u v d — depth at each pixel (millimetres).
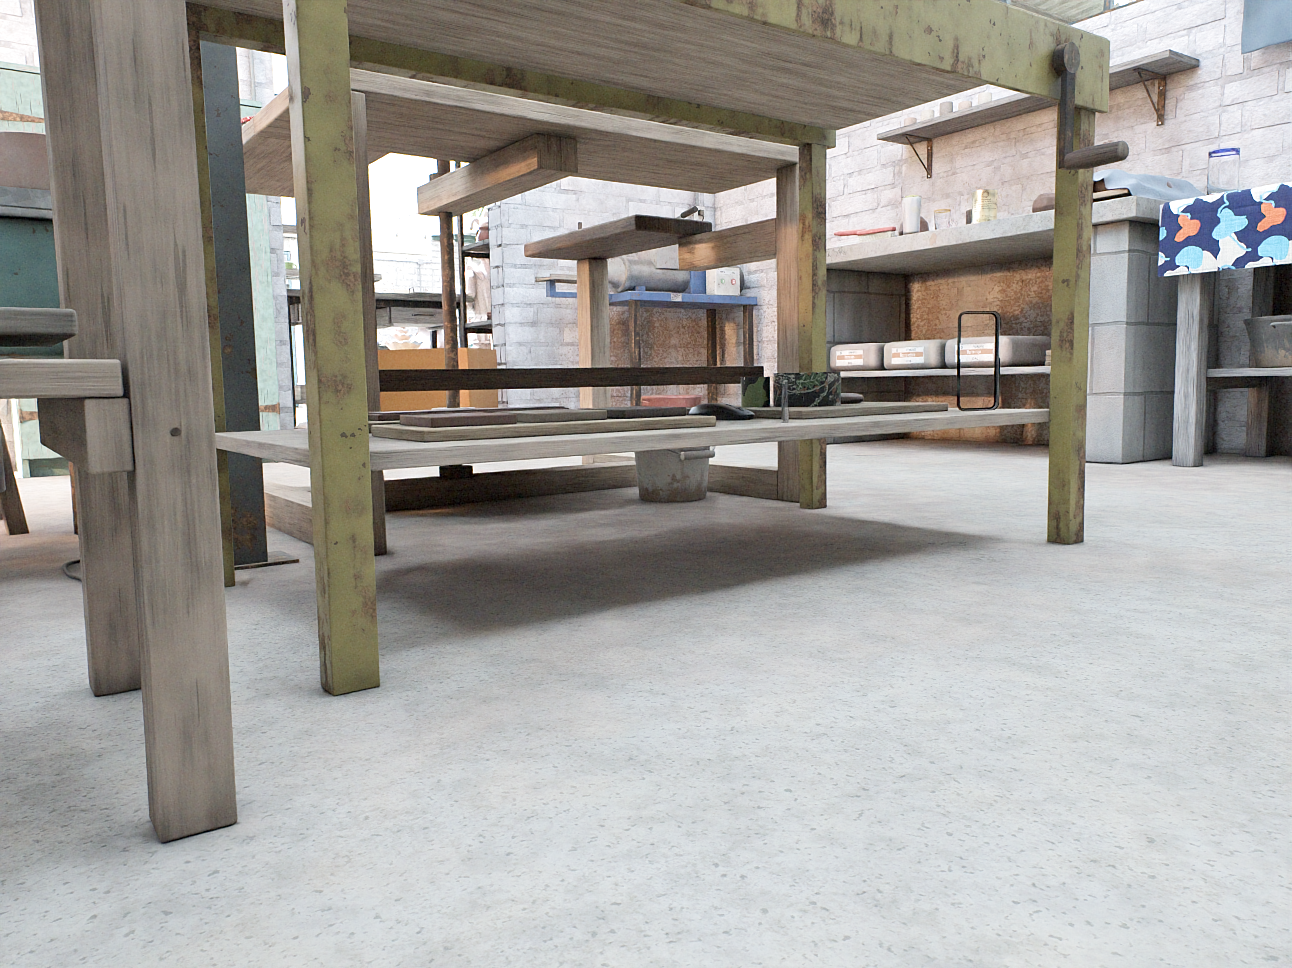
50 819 639
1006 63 1370
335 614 868
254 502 1503
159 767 594
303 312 864
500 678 915
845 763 700
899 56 1240
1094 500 2098
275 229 3931
